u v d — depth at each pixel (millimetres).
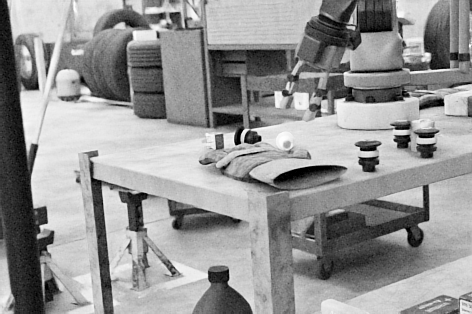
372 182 1042
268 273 948
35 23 14723
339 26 1176
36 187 5697
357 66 1439
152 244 3550
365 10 1413
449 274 1870
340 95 9870
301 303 3144
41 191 5551
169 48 8406
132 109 10150
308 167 1065
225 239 4092
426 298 1730
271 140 1380
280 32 6949
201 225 4391
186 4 15541
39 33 14791
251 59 7587
